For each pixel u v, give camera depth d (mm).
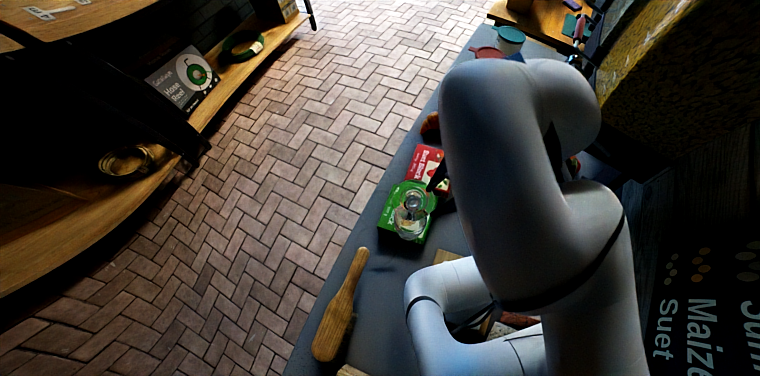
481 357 252
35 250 1311
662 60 314
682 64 311
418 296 376
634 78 348
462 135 165
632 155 469
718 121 350
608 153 490
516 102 146
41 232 1343
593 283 155
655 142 420
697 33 286
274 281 1506
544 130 164
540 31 1093
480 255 172
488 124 149
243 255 1546
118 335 1349
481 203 162
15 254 1304
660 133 400
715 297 371
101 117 1536
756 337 326
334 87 1980
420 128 862
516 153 143
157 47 1462
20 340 1351
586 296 160
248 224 1611
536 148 145
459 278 424
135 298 1417
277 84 2002
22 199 1287
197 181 1699
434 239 751
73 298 1416
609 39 511
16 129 1441
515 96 147
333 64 2072
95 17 1091
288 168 1743
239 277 1500
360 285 705
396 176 806
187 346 1336
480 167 157
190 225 1588
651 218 593
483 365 244
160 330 1358
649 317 466
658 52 309
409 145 840
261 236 1592
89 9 1085
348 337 661
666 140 405
